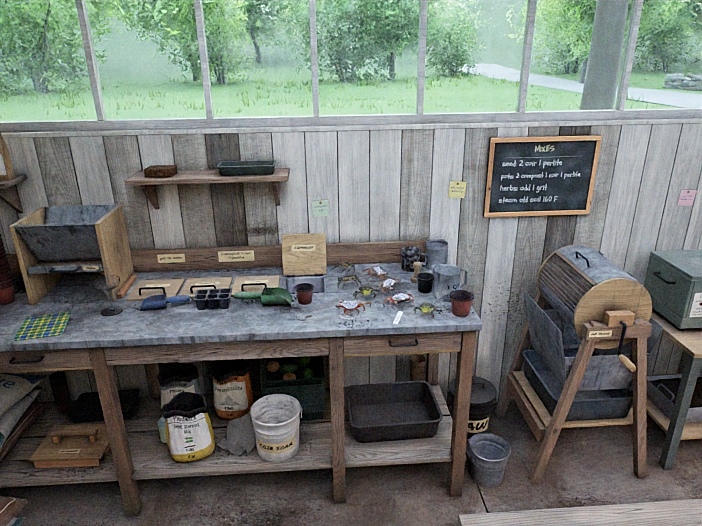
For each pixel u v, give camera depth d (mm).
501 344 2742
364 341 1976
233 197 2358
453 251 2528
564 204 2465
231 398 2415
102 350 1910
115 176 2288
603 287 2060
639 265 2625
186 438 2163
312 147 2299
